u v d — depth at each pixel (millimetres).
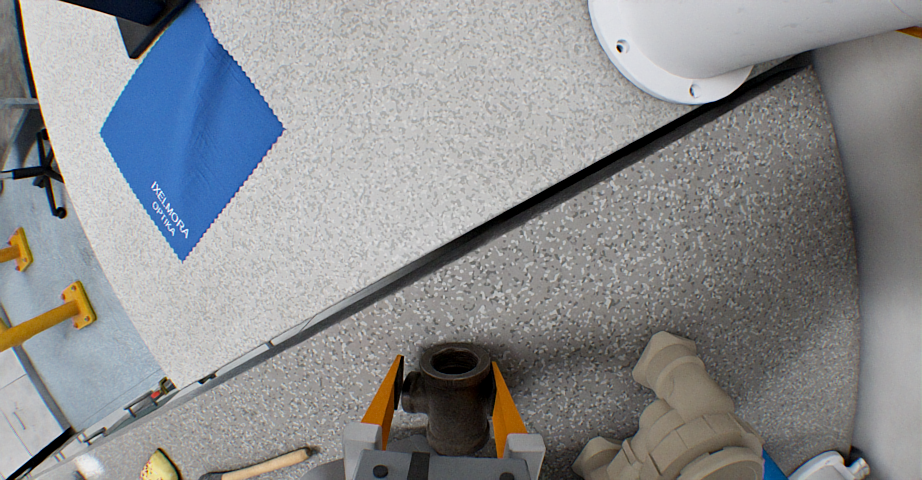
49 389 1543
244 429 280
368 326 248
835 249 220
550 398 256
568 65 203
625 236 226
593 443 262
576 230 226
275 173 225
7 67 847
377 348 252
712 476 141
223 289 247
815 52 186
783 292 230
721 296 233
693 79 190
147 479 297
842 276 225
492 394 208
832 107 196
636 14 166
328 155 221
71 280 1299
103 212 238
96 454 326
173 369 270
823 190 210
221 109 214
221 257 241
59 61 205
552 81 206
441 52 204
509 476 128
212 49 197
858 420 264
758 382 250
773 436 265
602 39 191
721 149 209
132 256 245
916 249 155
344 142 219
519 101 209
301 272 241
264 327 253
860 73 155
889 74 131
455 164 220
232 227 235
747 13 102
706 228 222
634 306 237
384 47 204
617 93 205
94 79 210
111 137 221
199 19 199
